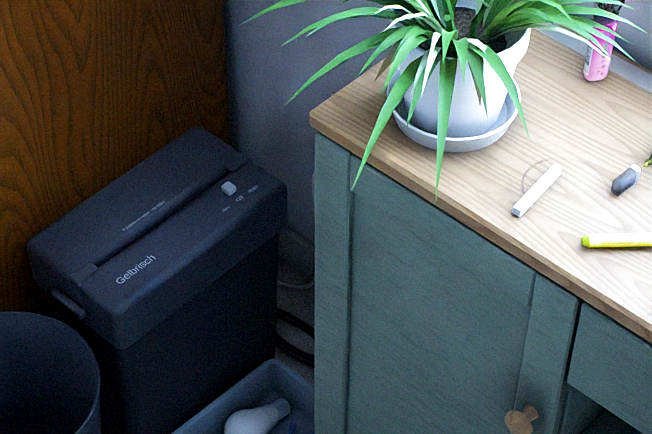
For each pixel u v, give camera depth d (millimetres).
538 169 1459
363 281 1635
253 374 2123
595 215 1416
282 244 2341
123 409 1996
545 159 1469
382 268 1594
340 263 1633
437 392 1653
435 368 1629
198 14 2037
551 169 1444
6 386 1998
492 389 1571
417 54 1394
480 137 1455
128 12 1923
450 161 1466
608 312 1349
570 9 1387
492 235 1410
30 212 1979
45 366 1970
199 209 1932
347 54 1347
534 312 1430
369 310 1660
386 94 1534
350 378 1777
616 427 1598
